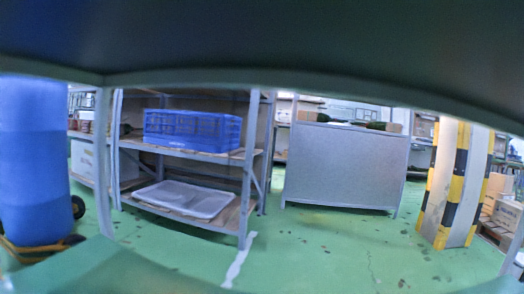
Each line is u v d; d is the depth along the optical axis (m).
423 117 3.998
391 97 0.447
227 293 0.521
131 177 1.680
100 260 0.484
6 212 0.328
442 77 0.301
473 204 1.019
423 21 0.164
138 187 1.892
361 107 8.020
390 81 0.423
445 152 1.232
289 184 1.931
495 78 0.201
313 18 0.227
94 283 0.373
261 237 1.351
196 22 0.257
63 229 0.622
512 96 0.222
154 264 0.576
